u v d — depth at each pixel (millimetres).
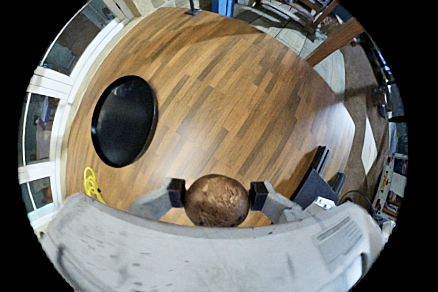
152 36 312
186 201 79
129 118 329
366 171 1235
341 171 343
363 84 1077
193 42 317
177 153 343
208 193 76
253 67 323
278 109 332
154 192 70
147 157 345
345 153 337
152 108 327
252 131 337
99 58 360
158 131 339
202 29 311
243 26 307
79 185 360
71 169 356
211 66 324
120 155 338
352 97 1148
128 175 350
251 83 327
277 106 331
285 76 322
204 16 303
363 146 1204
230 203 71
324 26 968
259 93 329
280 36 1116
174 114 336
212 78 327
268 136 338
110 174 351
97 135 334
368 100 1108
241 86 328
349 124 327
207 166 345
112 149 337
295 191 344
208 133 339
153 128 320
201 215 70
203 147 342
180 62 323
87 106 333
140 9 273
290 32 1095
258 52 317
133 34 307
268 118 334
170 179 86
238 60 321
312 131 334
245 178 347
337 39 227
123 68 323
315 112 329
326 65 1126
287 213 54
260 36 310
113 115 329
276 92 328
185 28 310
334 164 341
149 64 323
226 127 337
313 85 321
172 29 310
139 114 329
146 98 325
